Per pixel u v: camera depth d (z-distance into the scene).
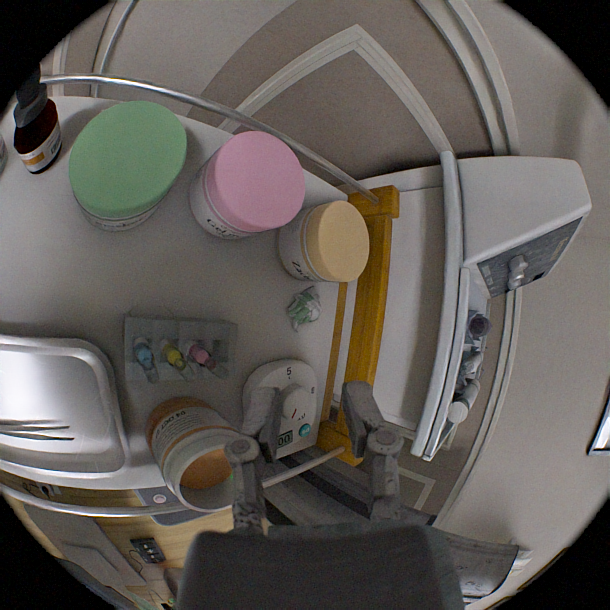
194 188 0.139
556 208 0.146
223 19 0.103
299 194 0.155
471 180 0.230
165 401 0.150
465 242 0.241
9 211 0.050
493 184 0.208
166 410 0.140
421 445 0.234
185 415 0.135
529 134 0.173
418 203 0.297
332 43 0.148
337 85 0.224
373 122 0.292
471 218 0.234
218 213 0.134
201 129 0.148
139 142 0.081
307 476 0.530
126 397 0.131
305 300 0.228
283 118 0.310
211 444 0.114
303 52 0.168
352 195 0.272
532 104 0.115
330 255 0.181
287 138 0.156
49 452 0.071
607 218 0.174
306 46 0.158
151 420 0.135
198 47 0.143
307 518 0.406
